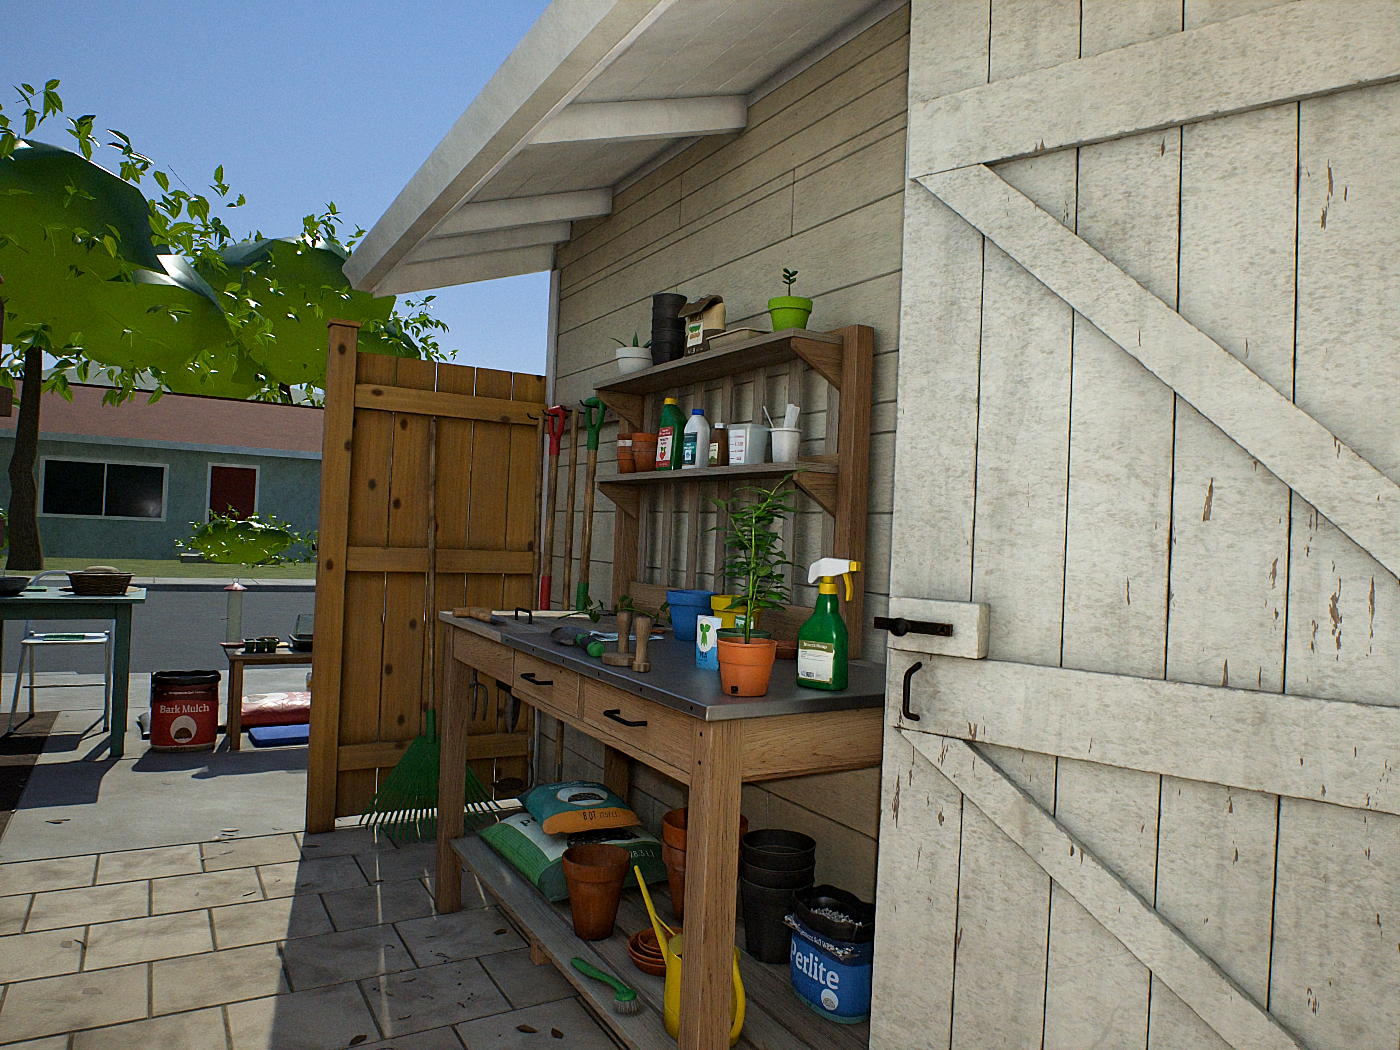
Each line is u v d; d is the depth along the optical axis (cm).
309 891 276.1
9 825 317.3
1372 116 106.2
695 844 145.5
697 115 249.3
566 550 329.5
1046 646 128.2
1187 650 116.9
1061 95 127.7
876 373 206.3
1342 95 108.2
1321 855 106.7
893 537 143.8
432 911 266.7
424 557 347.5
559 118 228.6
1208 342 115.0
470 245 345.0
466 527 359.6
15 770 383.5
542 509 372.9
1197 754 113.8
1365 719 103.0
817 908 191.2
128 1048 189.1
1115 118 123.0
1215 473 115.7
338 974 226.4
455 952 241.6
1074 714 123.5
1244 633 112.9
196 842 312.1
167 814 339.2
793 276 235.0
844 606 201.1
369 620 340.9
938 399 139.9
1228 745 111.7
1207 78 115.9
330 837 324.3
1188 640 116.9
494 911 268.9
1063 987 124.6
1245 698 110.8
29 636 469.6
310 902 268.2
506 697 284.1
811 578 163.8
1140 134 122.8
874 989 142.5
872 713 161.1
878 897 142.8
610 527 321.3
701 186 277.6
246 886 277.2
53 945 231.8
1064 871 123.5
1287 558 110.4
